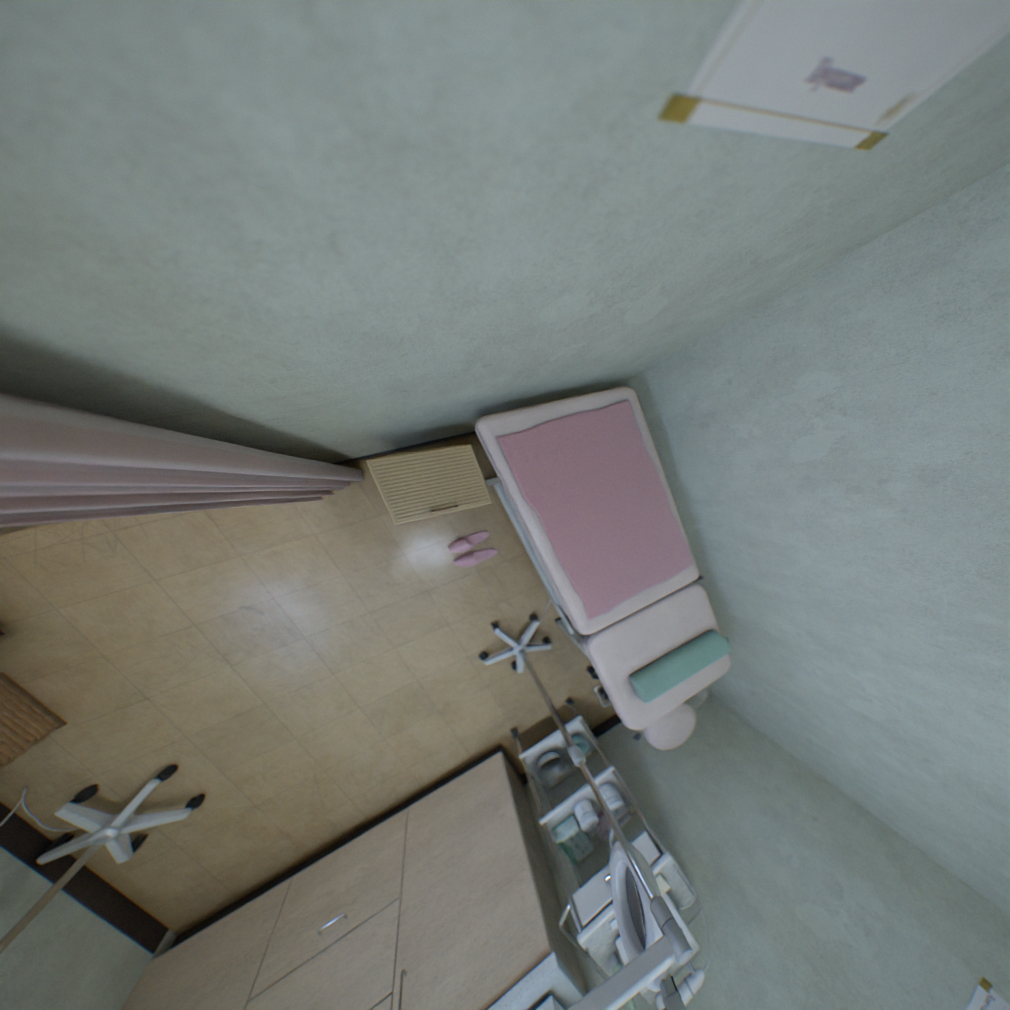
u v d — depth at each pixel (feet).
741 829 3.930
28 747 2.973
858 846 3.520
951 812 2.852
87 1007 3.036
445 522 4.569
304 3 0.398
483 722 5.061
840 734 3.564
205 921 3.870
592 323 1.707
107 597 3.333
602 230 0.980
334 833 4.369
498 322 1.395
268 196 0.612
